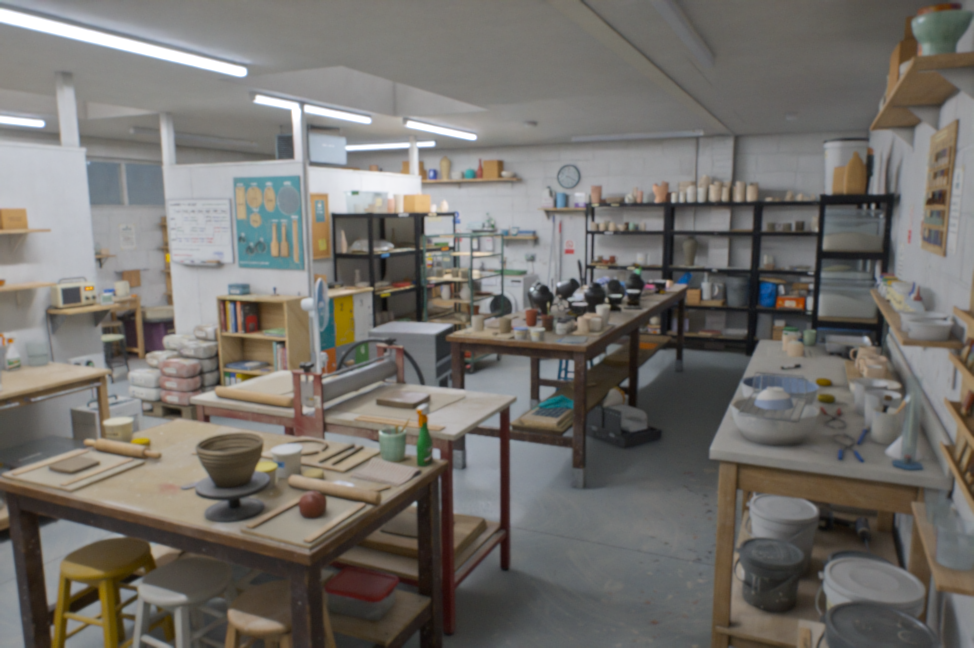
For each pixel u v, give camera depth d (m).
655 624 2.982
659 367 7.844
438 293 10.121
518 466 4.833
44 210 4.386
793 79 4.880
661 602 3.149
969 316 1.925
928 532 2.053
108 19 3.271
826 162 5.240
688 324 8.889
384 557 3.097
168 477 2.539
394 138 8.689
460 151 10.056
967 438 1.836
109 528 2.340
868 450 2.543
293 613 2.049
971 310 2.099
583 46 3.862
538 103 5.911
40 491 2.429
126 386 7.119
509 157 9.765
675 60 4.239
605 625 2.977
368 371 3.361
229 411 3.237
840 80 4.928
